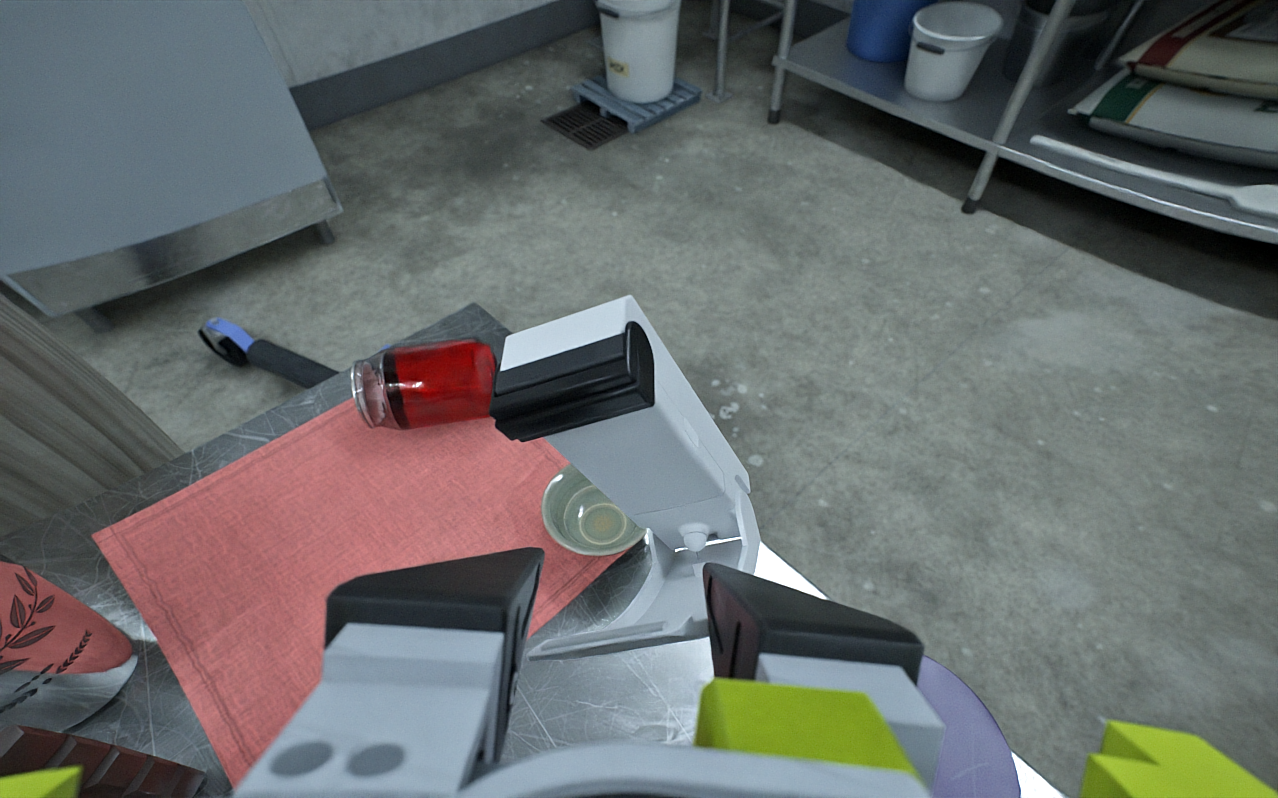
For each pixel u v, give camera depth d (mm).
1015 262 2099
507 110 2686
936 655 1337
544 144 2534
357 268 2075
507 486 506
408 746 82
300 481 509
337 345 1868
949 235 2187
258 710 408
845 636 105
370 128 2586
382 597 100
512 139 2553
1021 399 1753
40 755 304
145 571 465
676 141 2553
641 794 66
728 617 128
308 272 2060
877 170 2425
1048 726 1261
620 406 150
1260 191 1840
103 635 396
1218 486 1591
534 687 415
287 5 2327
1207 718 1285
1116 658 1341
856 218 2248
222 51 1635
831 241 2172
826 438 1672
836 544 1486
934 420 1709
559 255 2127
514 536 479
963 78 2172
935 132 2581
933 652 1341
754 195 2335
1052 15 1826
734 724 78
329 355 1844
